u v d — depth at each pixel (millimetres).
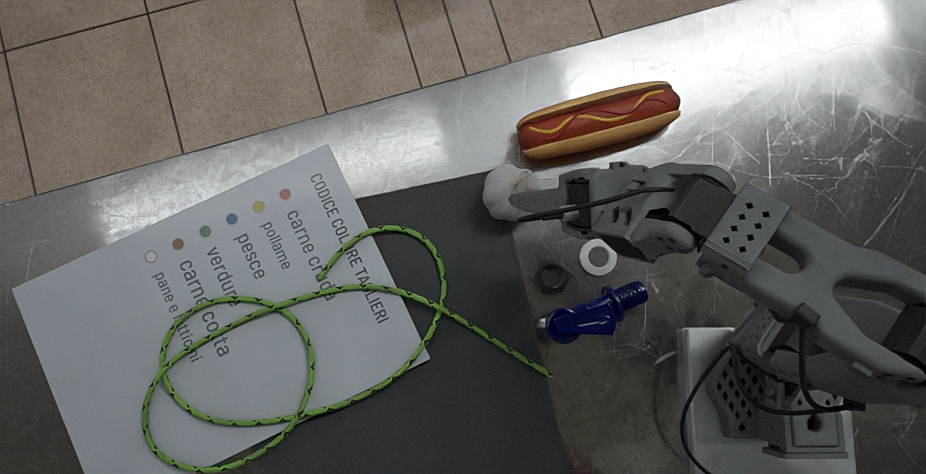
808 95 690
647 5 1644
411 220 659
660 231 441
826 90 691
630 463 633
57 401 626
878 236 670
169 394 628
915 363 392
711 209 433
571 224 528
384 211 660
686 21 699
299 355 633
